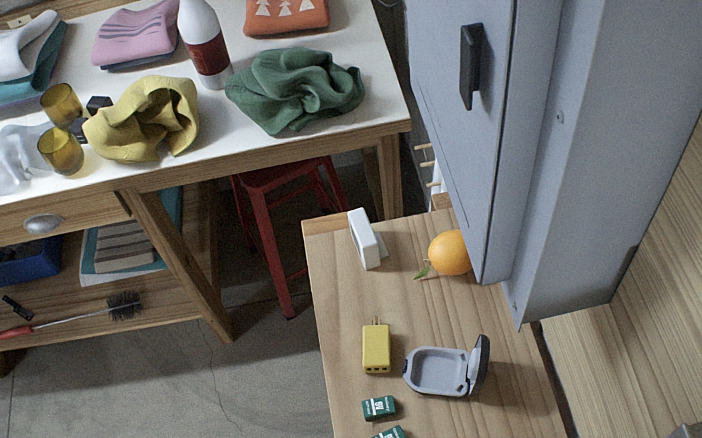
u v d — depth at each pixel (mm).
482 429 814
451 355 872
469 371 804
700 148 377
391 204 1465
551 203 419
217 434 1749
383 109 1199
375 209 2169
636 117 361
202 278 1709
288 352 1885
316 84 1151
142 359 1923
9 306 1843
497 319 910
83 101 1336
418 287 959
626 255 508
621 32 303
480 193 495
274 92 1128
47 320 1796
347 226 1049
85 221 1313
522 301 547
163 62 1378
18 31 1276
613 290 562
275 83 1124
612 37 305
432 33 550
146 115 1201
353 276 985
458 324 914
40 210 1258
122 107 1137
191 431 1762
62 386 1891
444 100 563
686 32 308
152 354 1930
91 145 1148
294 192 2000
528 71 363
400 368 884
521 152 426
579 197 422
